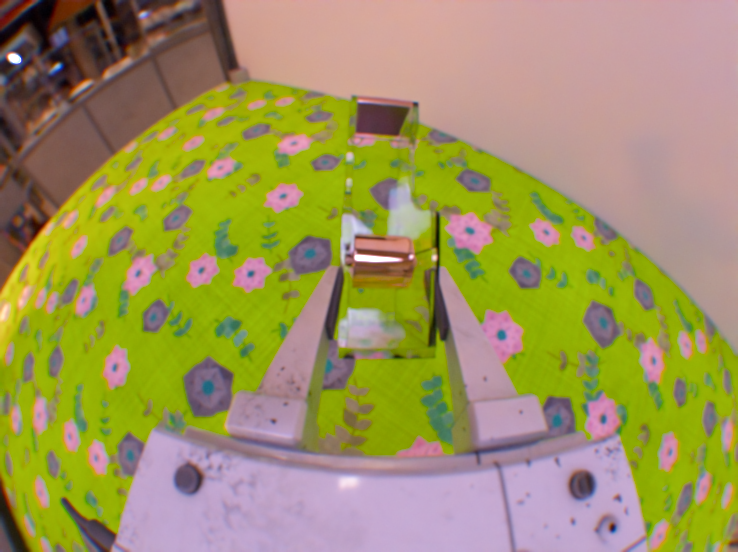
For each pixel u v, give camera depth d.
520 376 0.208
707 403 0.153
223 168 0.352
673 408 0.166
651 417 0.168
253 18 0.386
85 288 0.248
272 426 0.051
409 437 0.187
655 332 0.217
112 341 0.215
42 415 0.148
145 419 0.179
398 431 0.189
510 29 0.208
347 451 0.181
